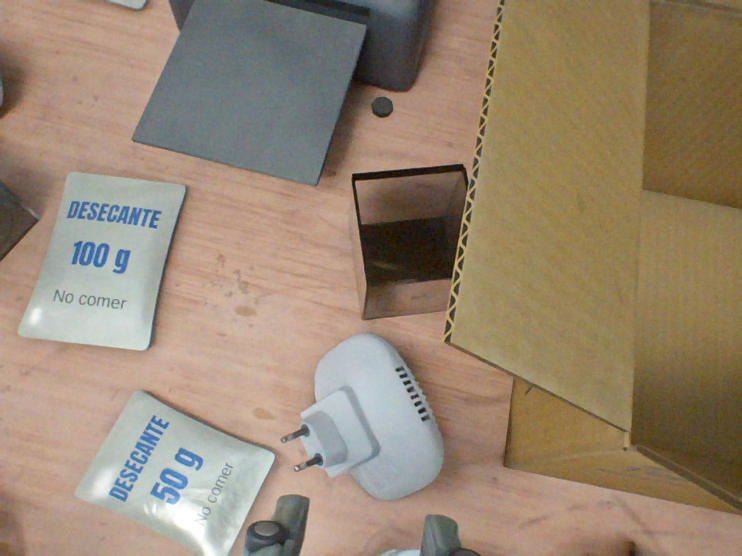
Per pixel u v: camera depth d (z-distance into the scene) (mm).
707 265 461
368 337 372
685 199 479
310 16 424
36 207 449
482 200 179
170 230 439
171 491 376
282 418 408
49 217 447
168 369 414
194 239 448
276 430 405
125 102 484
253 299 435
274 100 399
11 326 418
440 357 428
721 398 426
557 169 216
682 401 423
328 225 458
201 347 421
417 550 358
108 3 516
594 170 239
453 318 165
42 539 374
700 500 355
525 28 211
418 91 504
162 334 422
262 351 422
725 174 442
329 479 396
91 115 478
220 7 422
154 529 373
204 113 392
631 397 241
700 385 428
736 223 475
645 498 404
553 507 399
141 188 448
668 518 400
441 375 424
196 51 408
